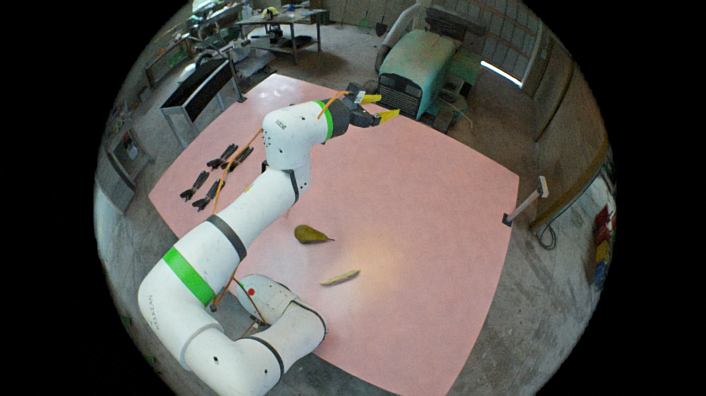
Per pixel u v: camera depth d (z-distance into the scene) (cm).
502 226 102.5
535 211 193.7
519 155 230.0
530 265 166.5
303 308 62.5
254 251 93.8
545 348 123.5
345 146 122.5
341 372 129.7
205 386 107.9
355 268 92.3
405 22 234.0
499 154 227.5
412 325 81.4
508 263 168.3
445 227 101.8
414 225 102.0
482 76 317.2
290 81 153.8
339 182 111.5
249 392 21.2
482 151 227.4
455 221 103.4
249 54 255.9
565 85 153.9
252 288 62.7
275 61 310.2
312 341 50.0
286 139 45.6
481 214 105.5
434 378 69.9
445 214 105.0
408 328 80.8
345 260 93.8
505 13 223.6
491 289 87.6
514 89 312.6
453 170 117.6
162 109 148.6
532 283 158.1
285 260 92.7
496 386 114.8
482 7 243.7
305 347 46.2
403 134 128.5
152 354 105.1
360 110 57.7
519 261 168.8
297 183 53.3
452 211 105.8
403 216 103.9
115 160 143.4
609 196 217.5
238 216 41.8
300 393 119.4
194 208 102.2
